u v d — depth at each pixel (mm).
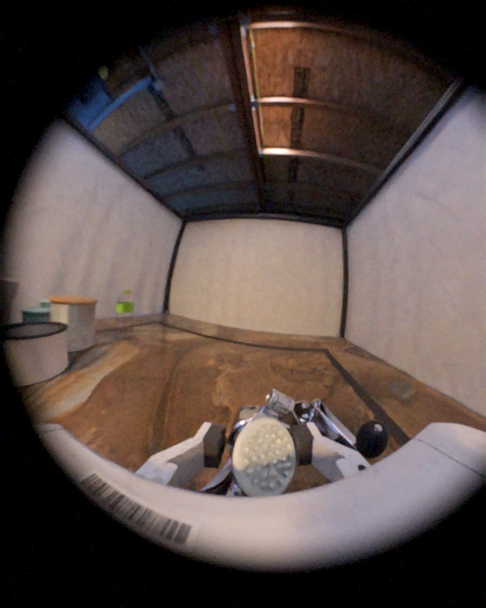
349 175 987
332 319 779
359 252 651
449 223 163
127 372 150
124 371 148
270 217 830
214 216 838
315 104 374
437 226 199
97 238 262
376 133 490
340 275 807
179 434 91
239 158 845
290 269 815
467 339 118
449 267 178
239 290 803
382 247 456
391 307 393
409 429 93
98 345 166
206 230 858
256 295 798
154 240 615
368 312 542
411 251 307
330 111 400
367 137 549
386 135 472
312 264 819
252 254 826
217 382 237
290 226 851
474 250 112
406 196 287
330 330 773
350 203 1408
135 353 222
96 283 286
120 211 339
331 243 835
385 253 440
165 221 668
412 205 271
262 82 288
